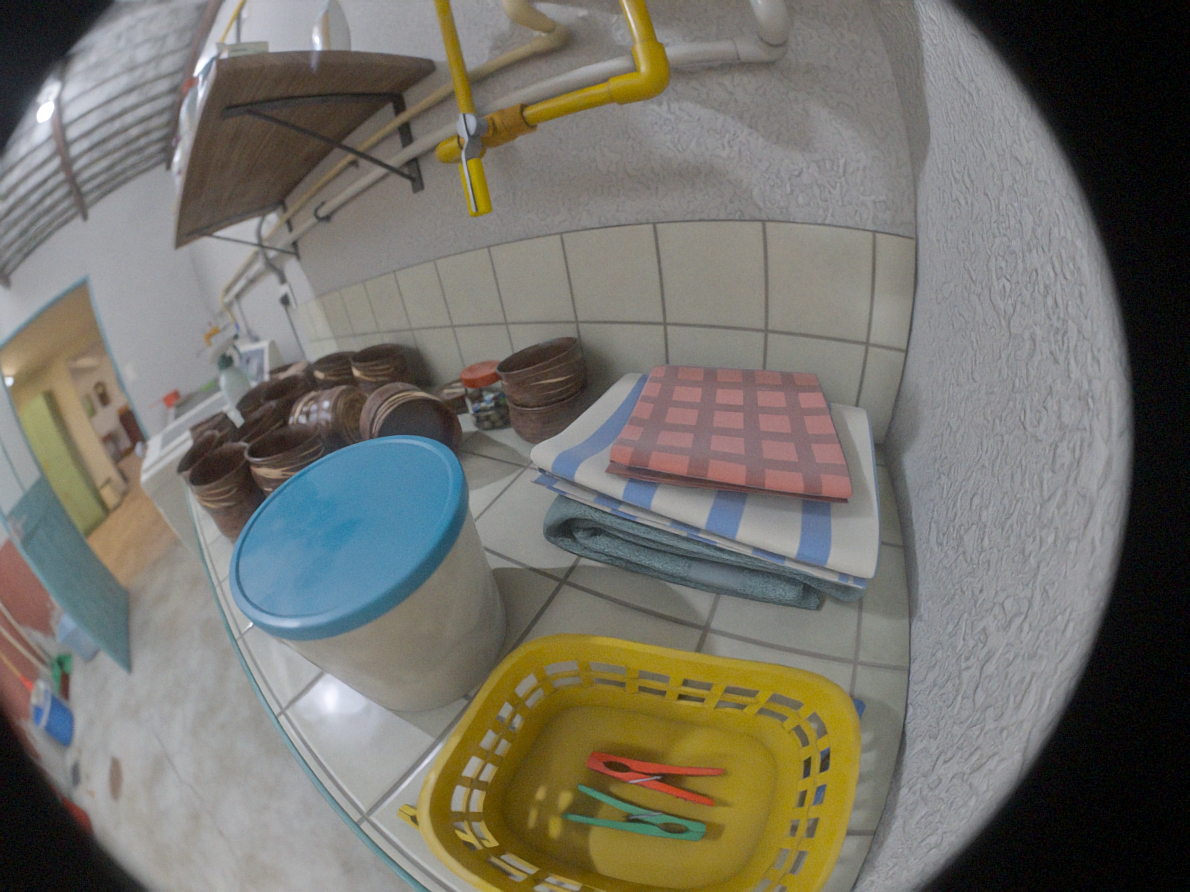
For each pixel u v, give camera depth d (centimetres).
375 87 32.2
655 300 36.9
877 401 27.0
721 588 21.9
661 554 24.2
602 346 43.8
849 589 17.0
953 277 12.6
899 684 11.1
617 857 9.3
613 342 42.7
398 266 57.6
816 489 16.2
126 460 459.0
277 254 77.6
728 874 6.6
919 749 6.3
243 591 13.7
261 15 33.0
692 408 26.3
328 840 48.3
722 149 25.0
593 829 11.0
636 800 12.0
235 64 14.2
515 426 42.2
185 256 160.2
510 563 28.9
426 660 16.1
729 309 32.8
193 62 51.6
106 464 268.6
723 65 19.4
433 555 14.7
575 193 35.8
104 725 49.3
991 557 7.5
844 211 21.5
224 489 33.2
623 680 15.9
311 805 58.0
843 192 20.5
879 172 17.0
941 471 15.3
